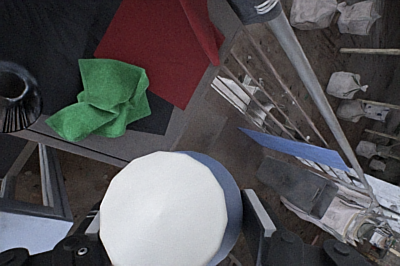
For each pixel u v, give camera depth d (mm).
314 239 5340
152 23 416
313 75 705
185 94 518
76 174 1358
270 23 539
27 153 1046
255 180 2686
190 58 491
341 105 8697
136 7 390
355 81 7116
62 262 71
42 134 376
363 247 12437
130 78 423
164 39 440
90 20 357
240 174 2445
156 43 433
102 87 385
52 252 75
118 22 381
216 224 50
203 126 1846
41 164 721
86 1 345
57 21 333
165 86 478
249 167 2505
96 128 394
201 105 1754
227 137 2094
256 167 2596
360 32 6173
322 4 4679
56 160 739
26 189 1221
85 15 351
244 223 117
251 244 105
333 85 7412
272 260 75
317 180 2123
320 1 4626
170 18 433
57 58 348
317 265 79
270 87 5740
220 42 520
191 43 480
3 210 405
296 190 2223
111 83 387
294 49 603
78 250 76
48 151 769
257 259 96
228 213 93
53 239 476
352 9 6064
